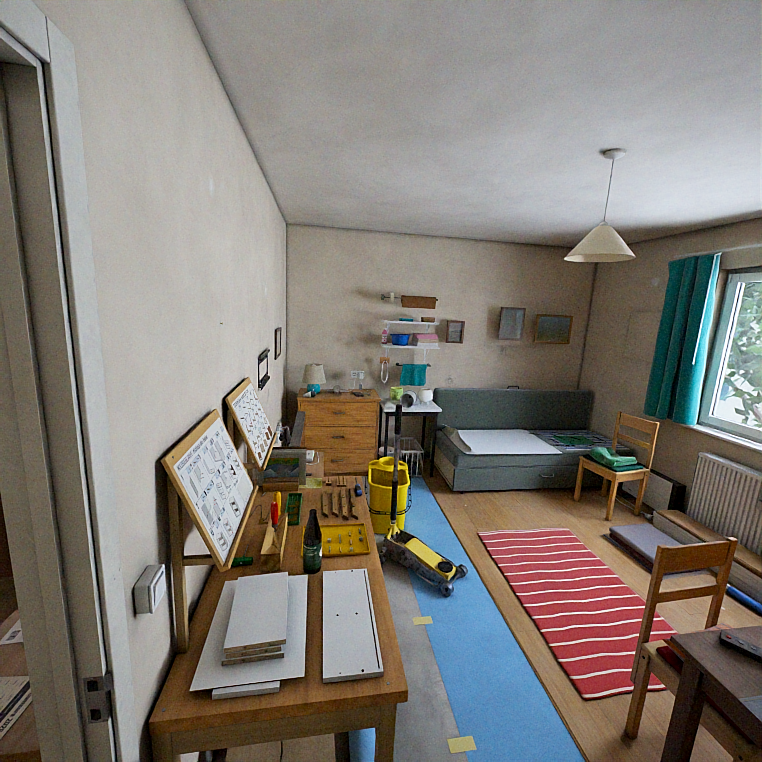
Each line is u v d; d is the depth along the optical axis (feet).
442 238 13.419
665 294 10.690
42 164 1.740
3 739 2.676
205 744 2.956
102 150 2.170
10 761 2.607
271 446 5.908
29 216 1.771
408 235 13.211
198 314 3.897
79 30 1.950
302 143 6.201
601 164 6.439
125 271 2.447
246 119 5.477
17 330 1.819
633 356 12.745
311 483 6.722
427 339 12.748
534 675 6.036
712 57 3.721
